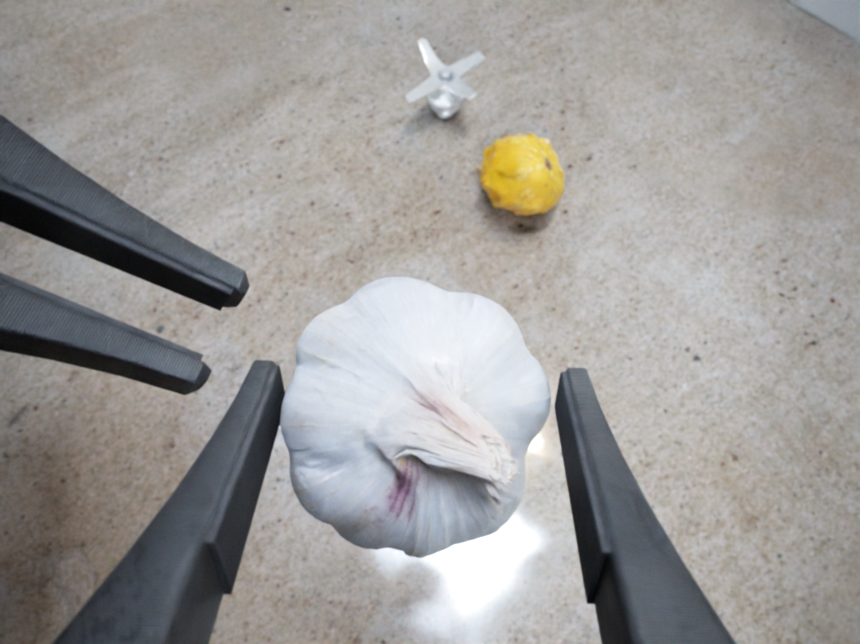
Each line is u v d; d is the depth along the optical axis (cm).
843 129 56.1
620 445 42.9
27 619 37.6
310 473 10.3
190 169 52.7
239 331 46.2
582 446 9.6
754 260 49.8
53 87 56.5
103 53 58.5
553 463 42.3
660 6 63.0
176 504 8.5
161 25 60.3
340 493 9.9
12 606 37.9
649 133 55.5
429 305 10.4
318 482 10.1
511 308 47.5
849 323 47.5
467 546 39.8
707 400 44.5
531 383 10.8
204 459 9.2
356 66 58.5
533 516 40.7
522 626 37.9
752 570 39.5
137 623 7.1
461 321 10.4
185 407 43.5
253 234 50.0
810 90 58.2
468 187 52.5
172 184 52.0
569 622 38.0
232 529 8.8
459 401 9.2
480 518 10.1
